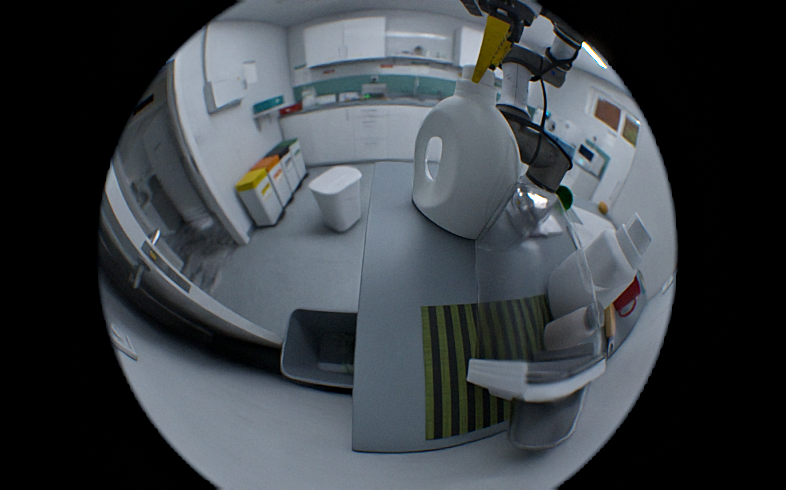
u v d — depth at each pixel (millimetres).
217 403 117
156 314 387
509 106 223
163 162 864
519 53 136
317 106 1676
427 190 341
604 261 120
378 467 89
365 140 2030
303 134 1888
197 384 131
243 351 888
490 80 137
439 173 300
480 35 828
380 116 1772
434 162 2327
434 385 175
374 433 139
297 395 394
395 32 1119
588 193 1226
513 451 66
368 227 334
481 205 242
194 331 712
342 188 1213
